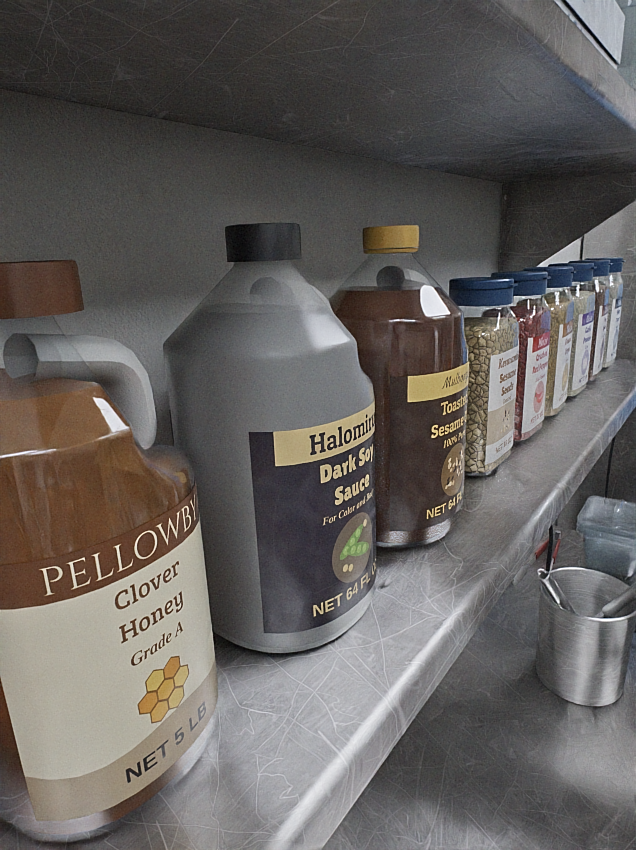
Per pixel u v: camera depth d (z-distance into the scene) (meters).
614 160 0.847
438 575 0.422
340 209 0.706
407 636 0.357
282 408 0.298
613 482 1.803
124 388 0.261
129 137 0.461
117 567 0.215
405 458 0.433
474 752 0.915
